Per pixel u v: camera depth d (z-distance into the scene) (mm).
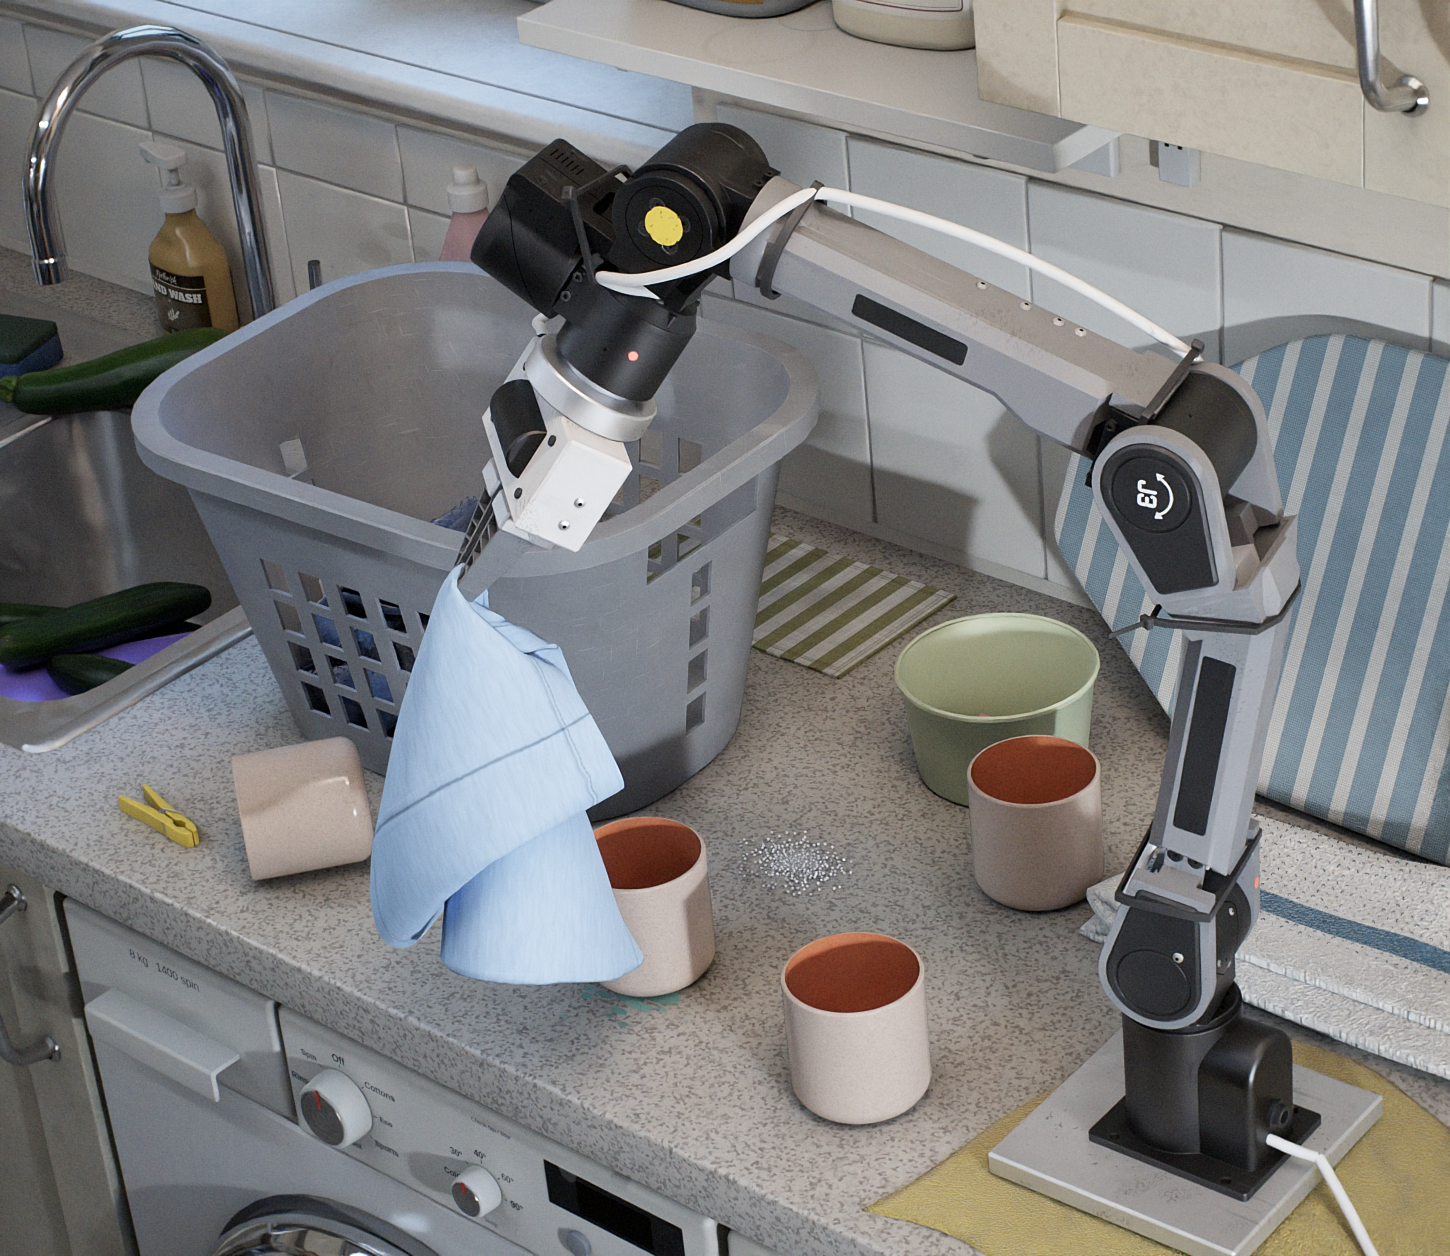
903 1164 1961
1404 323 2184
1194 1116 1900
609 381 1825
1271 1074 1881
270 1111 2374
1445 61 1712
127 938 2391
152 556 2918
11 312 3054
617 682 2211
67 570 2913
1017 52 1891
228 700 2461
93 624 2764
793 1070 1998
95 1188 2580
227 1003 2337
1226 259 2256
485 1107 2187
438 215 2769
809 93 2128
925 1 2139
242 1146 2415
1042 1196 1926
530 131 2609
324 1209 2394
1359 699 2182
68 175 3082
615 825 2136
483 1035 2099
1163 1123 1907
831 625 2470
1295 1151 1891
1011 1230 1904
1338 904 2101
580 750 1925
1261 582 1728
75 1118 2554
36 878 2356
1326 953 2057
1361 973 2037
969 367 1738
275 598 2304
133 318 3026
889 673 2412
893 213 1757
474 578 1895
